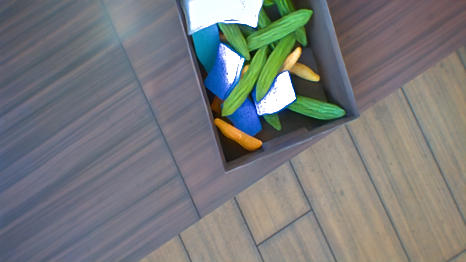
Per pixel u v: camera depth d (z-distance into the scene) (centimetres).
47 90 98.9
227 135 91.7
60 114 98.7
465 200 98.2
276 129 98.5
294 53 92.2
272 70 89.7
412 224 98.1
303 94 98.7
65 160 98.5
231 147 98.4
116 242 98.0
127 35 99.2
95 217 98.2
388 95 98.8
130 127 98.7
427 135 98.6
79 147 98.5
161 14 99.3
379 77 98.9
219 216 98.2
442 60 99.0
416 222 98.1
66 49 99.1
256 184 98.3
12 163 98.5
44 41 99.1
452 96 98.8
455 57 99.0
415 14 99.3
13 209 98.2
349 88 81.0
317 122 98.6
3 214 98.2
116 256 97.9
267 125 98.6
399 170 98.4
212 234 98.1
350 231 98.1
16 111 98.7
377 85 98.9
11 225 98.1
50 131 98.6
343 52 99.1
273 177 98.4
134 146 98.5
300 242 98.0
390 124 98.7
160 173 98.4
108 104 98.8
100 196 98.3
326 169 98.4
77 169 98.4
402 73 98.9
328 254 98.0
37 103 98.8
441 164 98.4
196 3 84.2
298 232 98.1
